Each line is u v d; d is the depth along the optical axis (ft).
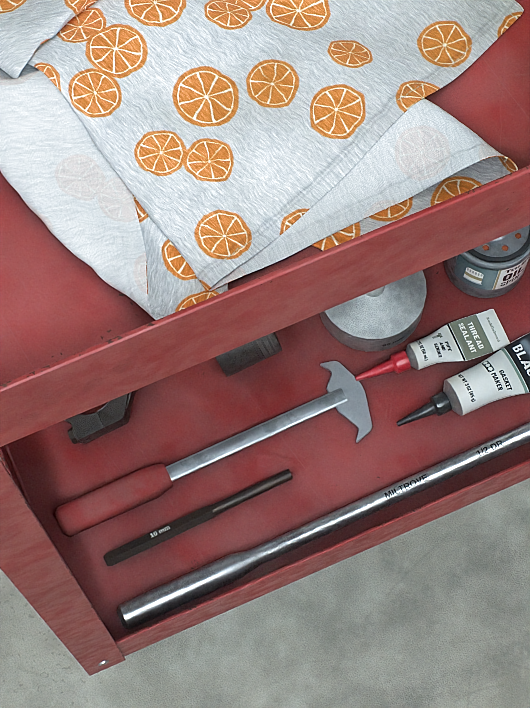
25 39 2.649
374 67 2.680
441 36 2.736
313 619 5.057
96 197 2.624
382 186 2.642
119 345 2.341
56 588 3.491
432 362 4.852
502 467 4.802
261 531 4.748
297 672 5.006
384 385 4.886
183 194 2.614
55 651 5.033
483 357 4.911
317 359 4.914
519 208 2.539
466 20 2.745
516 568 5.102
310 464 4.811
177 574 4.710
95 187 2.630
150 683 4.999
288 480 4.771
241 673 5.006
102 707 4.978
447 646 5.027
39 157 2.615
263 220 2.621
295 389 4.884
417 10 2.752
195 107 2.649
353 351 4.921
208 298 2.564
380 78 2.665
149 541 4.699
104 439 4.841
